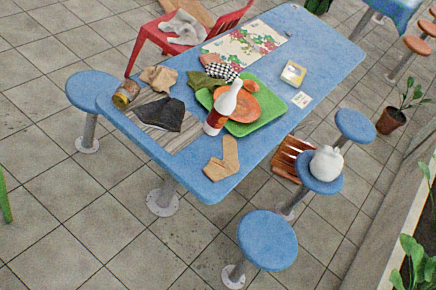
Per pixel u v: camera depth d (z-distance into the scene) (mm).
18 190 2038
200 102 1761
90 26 3070
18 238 1887
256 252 1754
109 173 2287
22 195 2028
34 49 2711
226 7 3986
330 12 4773
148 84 1750
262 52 2241
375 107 3741
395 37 4962
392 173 3188
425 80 4475
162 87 1739
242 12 2336
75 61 2772
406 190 2566
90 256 1949
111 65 2871
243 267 1996
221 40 2176
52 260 1876
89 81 2070
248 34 2307
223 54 2097
